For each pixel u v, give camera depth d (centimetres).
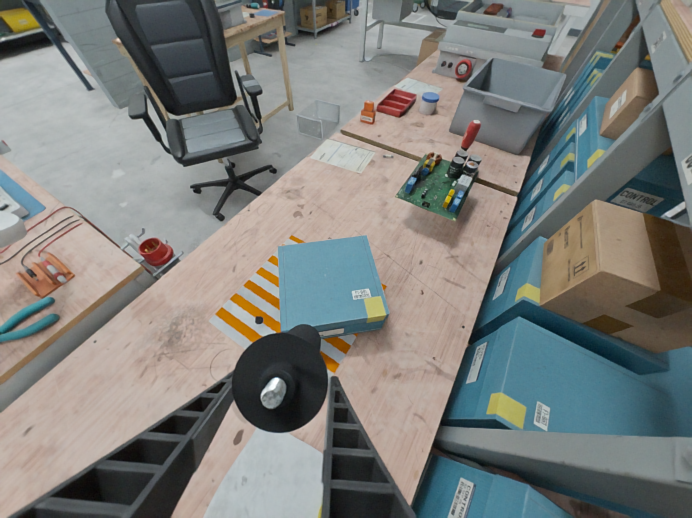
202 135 151.0
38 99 287.8
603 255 38.1
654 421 37.6
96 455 42.7
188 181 205.1
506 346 45.8
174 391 48.4
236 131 153.0
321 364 13.0
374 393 48.5
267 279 62.5
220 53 143.5
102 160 221.0
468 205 78.0
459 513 35.8
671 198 49.2
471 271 64.3
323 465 9.7
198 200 192.5
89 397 47.6
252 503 39.5
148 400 47.5
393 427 45.4
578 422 37.5
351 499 8.1
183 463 9.2
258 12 205.8
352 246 55.8
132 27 125.0
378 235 70.9
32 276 55.5
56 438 43.9
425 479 51.7
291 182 83.6
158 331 55.0
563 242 49.2
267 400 10.9
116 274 57.4
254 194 196.6
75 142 237.1
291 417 12.7
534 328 45.8
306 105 279.9
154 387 48.7
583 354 43.2
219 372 50.4
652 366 43.1
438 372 50.7
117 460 8.7
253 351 13.0
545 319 49.6
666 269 36.7
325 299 48.5
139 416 46.0
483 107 89.0
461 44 121.8
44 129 250.4
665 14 51.0
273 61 353.9
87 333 56.7
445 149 95.1
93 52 236.4
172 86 146.9
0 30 370.8
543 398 39.4
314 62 352.4
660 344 41.3
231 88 157.8
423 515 44.6
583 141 64.8
